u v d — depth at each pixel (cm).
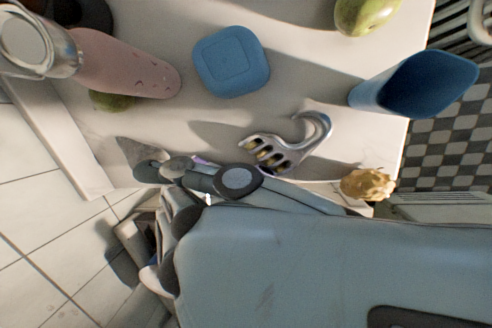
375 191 22.7
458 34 43.0
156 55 25.7
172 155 33.3
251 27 22.4
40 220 28.5
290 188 6.5
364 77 22.9
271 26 22.1
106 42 15.4
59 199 31.2
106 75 16.3
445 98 15.5
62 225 31.2
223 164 32.4
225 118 28.4
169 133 31.3
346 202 38.2
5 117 25.9
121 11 23.9
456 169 106.1
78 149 33.4
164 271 5.8
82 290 33.1
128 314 41.7
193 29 23.5
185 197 8.4
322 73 23.5
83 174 33.8
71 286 31.5
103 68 15.8
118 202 42.3
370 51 21.6
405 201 103.8
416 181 113.4
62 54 12.5
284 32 22.1
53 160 30.9
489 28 37.6
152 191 53.8
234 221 5.3
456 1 42.7
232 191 7.0
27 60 12.8
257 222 5.1
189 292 5.1
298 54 22.9
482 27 38.4
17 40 12.2
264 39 22.8
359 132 26.1
